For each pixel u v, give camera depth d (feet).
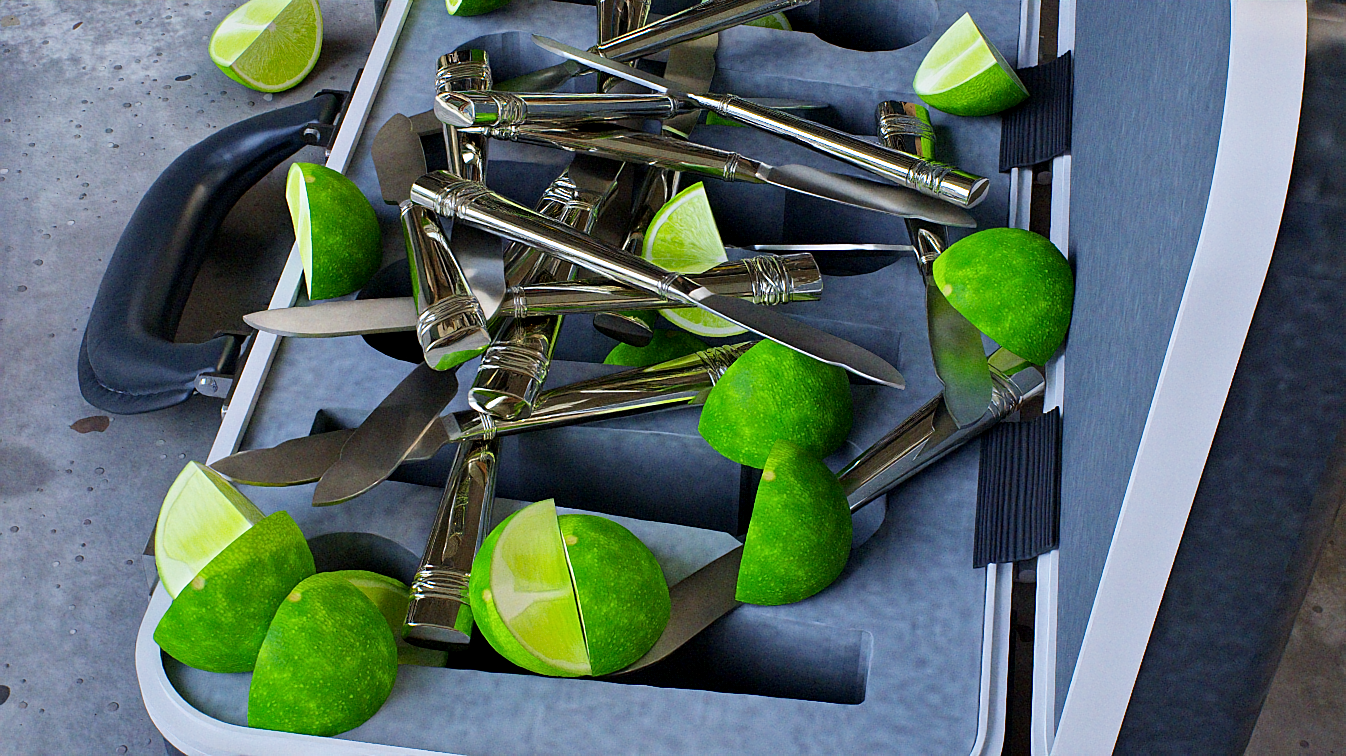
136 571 2.385
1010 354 2.314
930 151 2.565
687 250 2.358
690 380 2.296
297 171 2.447
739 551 2.173
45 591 2.364
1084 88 2.511
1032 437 2.258
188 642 2.005
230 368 2.368
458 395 2.333
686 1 2.929
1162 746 1.817
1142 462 1.589
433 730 2.031
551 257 2.362
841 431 2.279
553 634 2.050
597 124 2.491
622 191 2.546
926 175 2.435
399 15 2.782
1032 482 2.214
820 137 2.491
